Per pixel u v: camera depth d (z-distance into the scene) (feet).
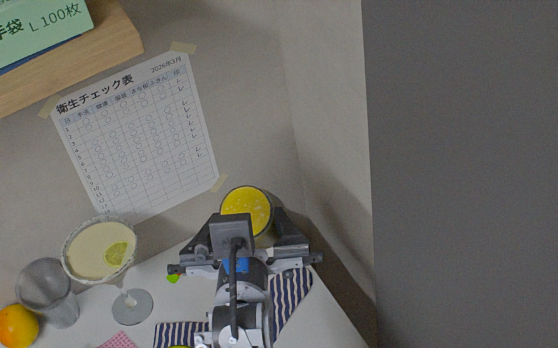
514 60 1.509
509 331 2.143
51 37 2.187
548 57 1.394
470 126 1.819
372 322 4.197
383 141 2.406
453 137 1.932
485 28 1.554
